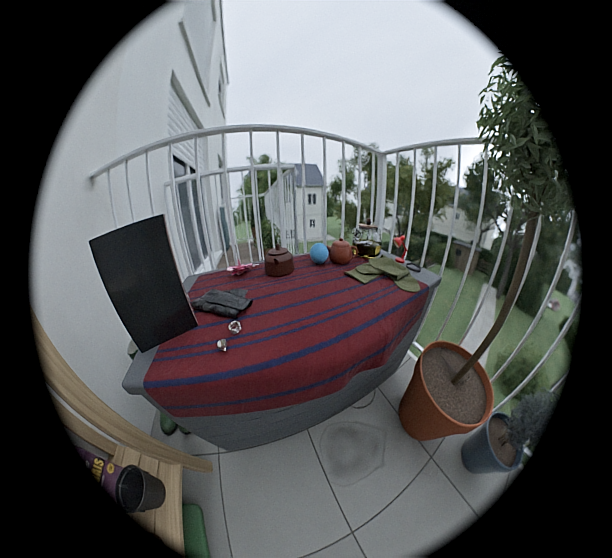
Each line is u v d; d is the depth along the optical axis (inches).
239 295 13.55
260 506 7.21
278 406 7.91
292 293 13.97
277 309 11.88
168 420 12.86
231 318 10.77
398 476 8.91
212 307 10.80
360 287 14.46
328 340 8.88
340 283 15.36
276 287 15.04
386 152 23.50
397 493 6.97
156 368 5.70
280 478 10.85
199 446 12.33
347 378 8.47
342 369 7.94
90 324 6.75
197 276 18.10
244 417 9.71
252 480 10.11
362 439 15.02
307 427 17.66
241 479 9.93
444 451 8.94
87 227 6.86
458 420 7.30
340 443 15.04
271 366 7.45
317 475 11.28
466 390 9.52
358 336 9.09
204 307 10.93
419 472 8.22
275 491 9.23
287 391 7.68
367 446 13.93
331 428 17.27
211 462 10.73
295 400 8.01
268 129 16.69
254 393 7.18
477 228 11.95
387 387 21.94
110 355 9.08
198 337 8.68
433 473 7.15
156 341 7.14
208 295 12.02
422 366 14.84
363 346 8.59
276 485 9.96
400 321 10.89
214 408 6.66
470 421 6.42
